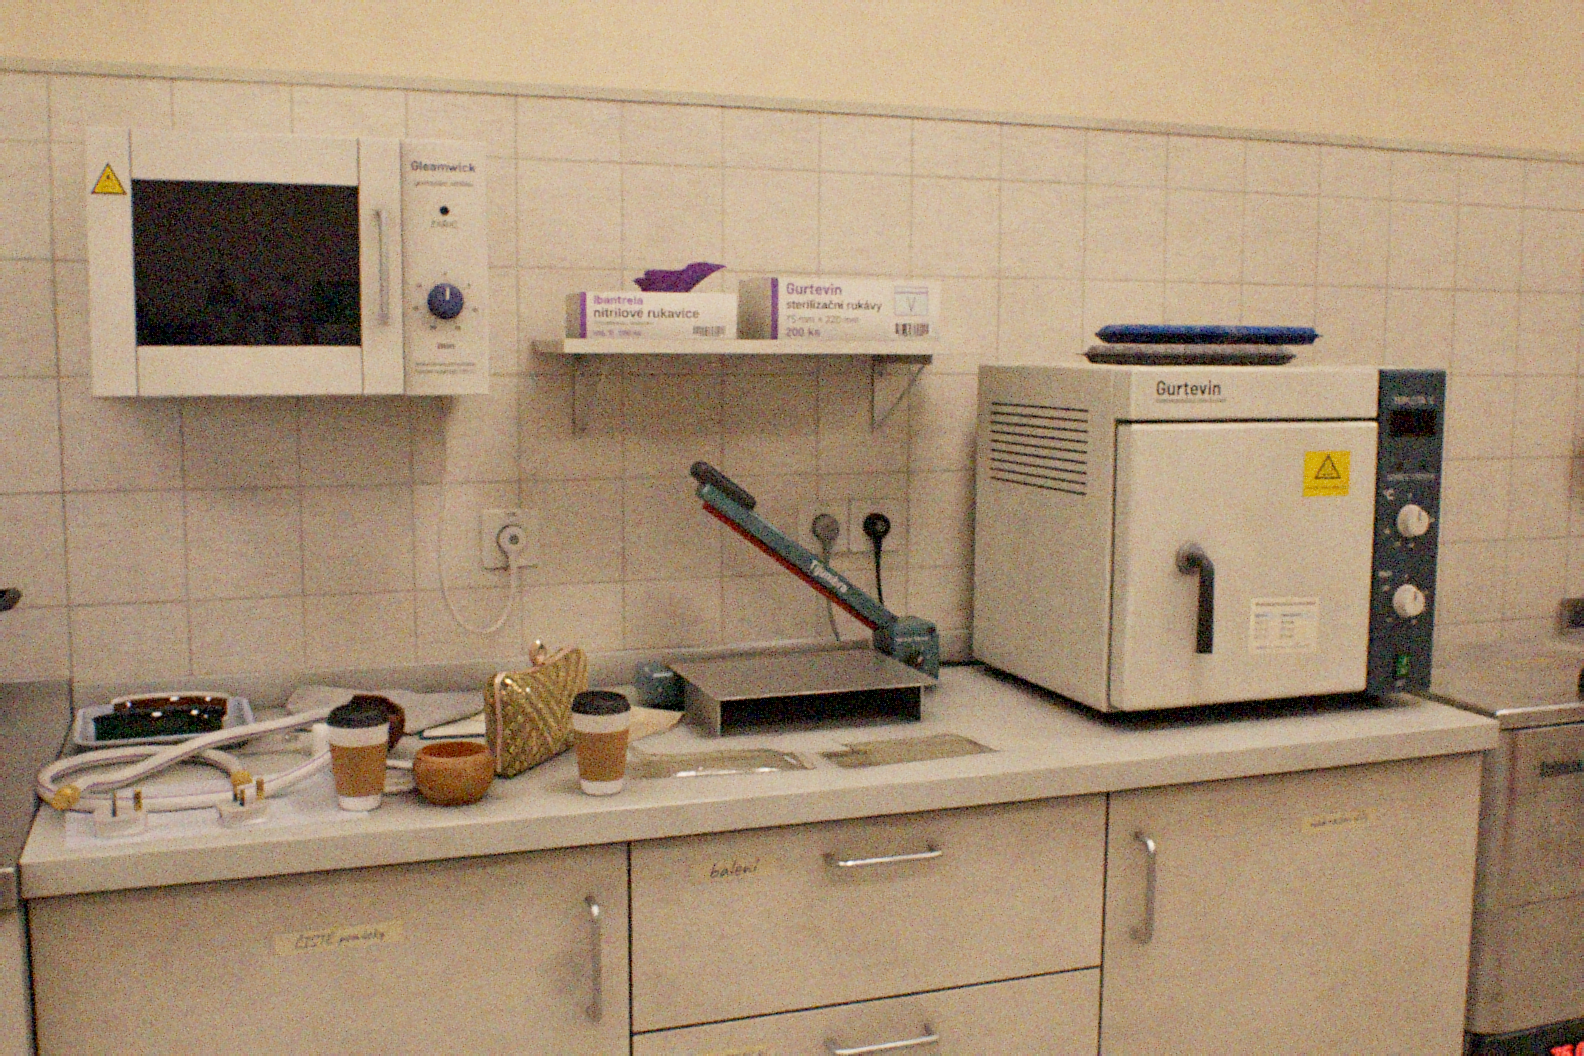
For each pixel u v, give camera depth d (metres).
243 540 2.123
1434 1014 2.150
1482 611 2.861
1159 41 2.512
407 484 2.189
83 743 1.848
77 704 2.056
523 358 2.225
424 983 1.668
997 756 1.915
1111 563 2.040
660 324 2.102
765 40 2.293
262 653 2.147
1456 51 2.711
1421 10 2.677
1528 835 2.237
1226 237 2.592
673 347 2.070
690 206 2.282
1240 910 2.017
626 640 2.320
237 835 1.584
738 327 2.326
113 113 2.011
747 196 2.309
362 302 1.887
